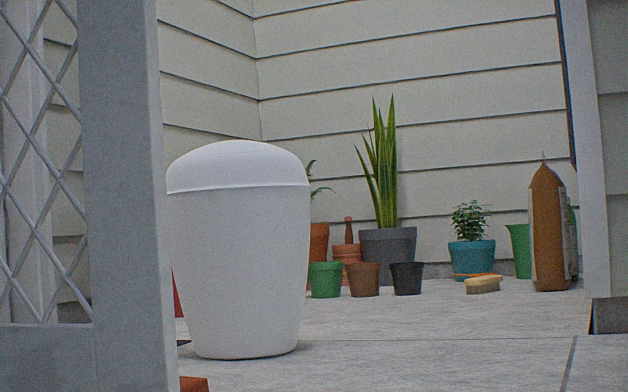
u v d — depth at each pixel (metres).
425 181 2.674
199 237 1.186
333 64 2.812
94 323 0.645
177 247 1.223
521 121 2.514
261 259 1.179
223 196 1.167
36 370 0.677
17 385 0.688
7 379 0.693
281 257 1.194
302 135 2.872
